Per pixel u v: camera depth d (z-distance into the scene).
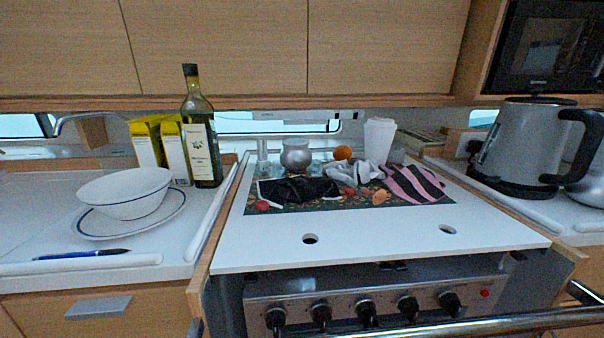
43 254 0.332
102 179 0.442
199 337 0.290
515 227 0.411
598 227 0.391
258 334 0.403
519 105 0.490
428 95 0.798
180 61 0.661
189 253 0.327
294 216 0.443
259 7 0.632
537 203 0.490
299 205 0.479
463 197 0.515
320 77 0.719
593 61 0.691
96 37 0.619
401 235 0.390
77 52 0.627
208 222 0.402
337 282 0.394
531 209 0.435
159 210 0.449
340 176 0.572
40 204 0.483
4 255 0.346
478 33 0.684
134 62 0.652
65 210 0.462
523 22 0.625
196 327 0.289
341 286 0.386
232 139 0.969
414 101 0.786
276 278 0.402
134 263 0.317
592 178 0.462
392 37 0.697
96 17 0.602
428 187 0.529
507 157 0.513
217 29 0.641
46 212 0.455
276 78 0.707
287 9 0.640
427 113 1.002
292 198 0.491
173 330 0.380
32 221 0.426
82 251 0.341
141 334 0.375
